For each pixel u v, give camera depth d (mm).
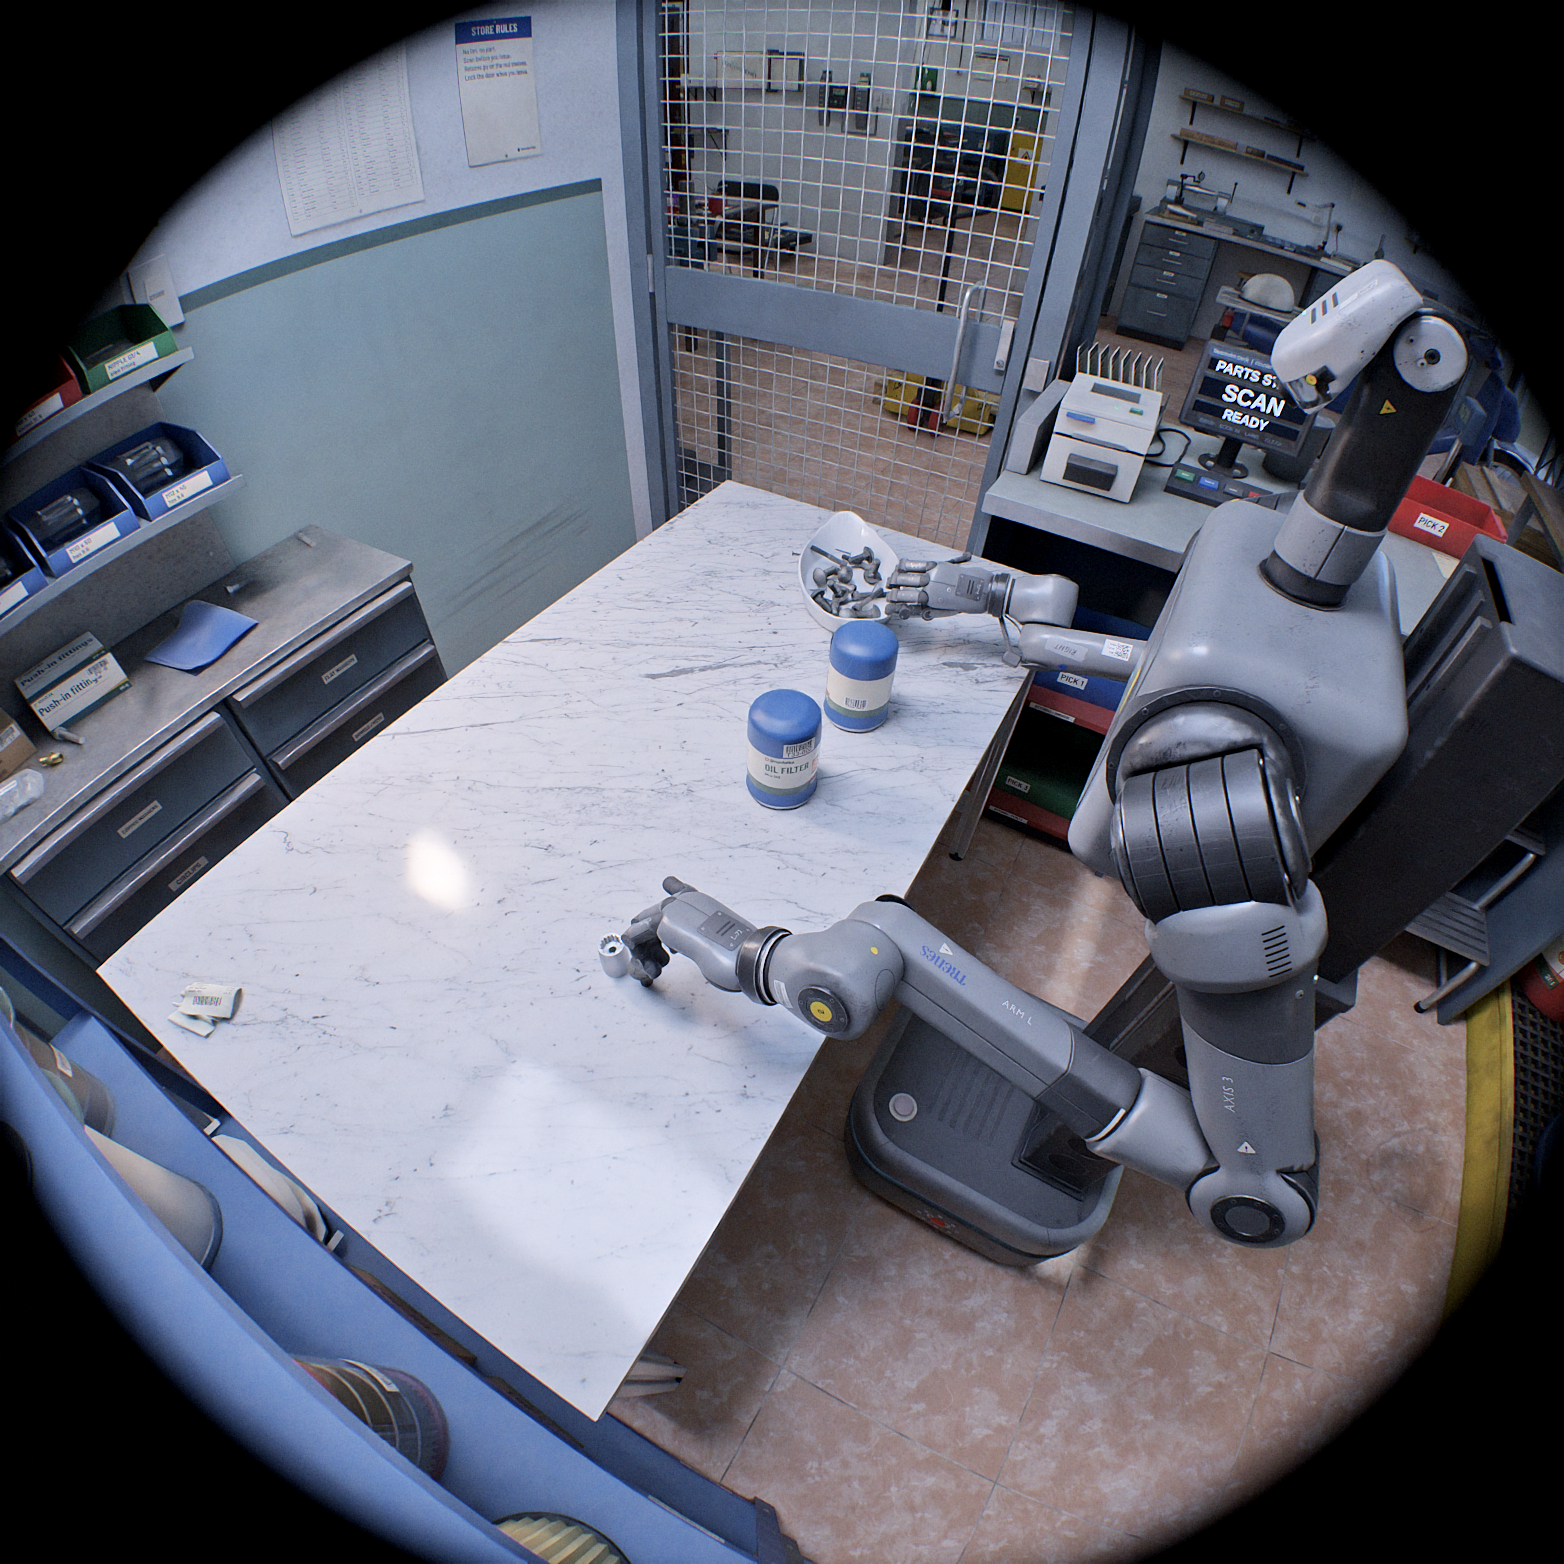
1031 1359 1178
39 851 850
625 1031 736
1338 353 366
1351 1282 1237
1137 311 4928
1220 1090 465
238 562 1251
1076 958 1714
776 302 1688
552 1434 683
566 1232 611
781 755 858
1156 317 4892
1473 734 426
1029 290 1417
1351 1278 1243
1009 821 1953
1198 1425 1093
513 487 1783
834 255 6265
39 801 872
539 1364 542
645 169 1604
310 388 1231
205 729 1015
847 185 5797
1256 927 397
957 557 1331
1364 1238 1292
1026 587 1028
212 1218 771
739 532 1382
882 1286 1257
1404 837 498
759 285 1678
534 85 1296
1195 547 594
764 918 829
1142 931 1768
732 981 604
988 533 1417
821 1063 1529
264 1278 753
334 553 1274
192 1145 843
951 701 1086
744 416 3703
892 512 3083
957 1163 1173
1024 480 1372
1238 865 391
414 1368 712
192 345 1014
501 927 808
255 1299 736
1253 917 397
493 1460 660
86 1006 939
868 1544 989
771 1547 706
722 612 1211
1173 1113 525
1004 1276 1270
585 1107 685
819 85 5313
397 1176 631
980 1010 567
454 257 1360
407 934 797
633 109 1498
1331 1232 1305
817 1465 1069
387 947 785
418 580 1645
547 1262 594
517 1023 736
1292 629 470
